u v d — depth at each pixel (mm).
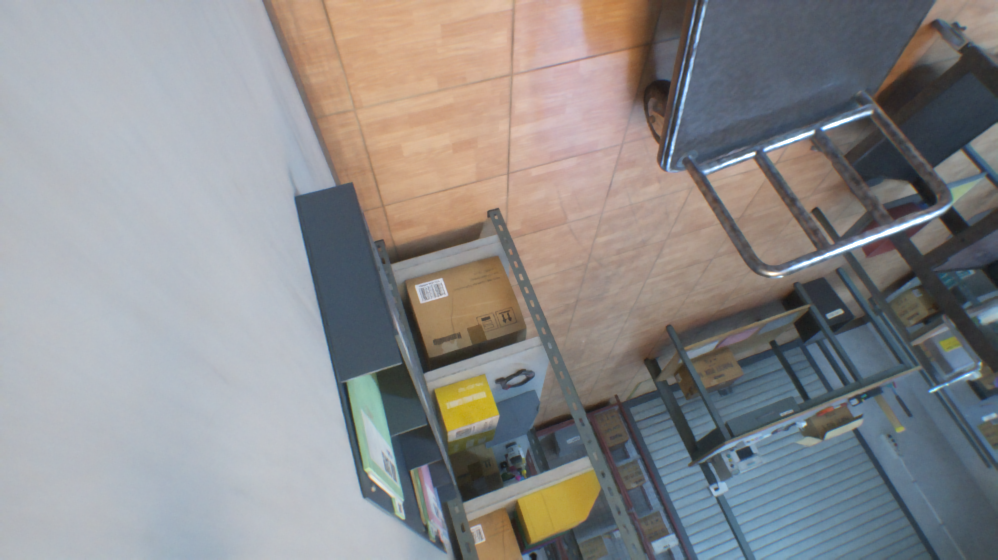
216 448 222
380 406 735
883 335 3957
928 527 5291
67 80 193
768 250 3330
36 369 134
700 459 3940
